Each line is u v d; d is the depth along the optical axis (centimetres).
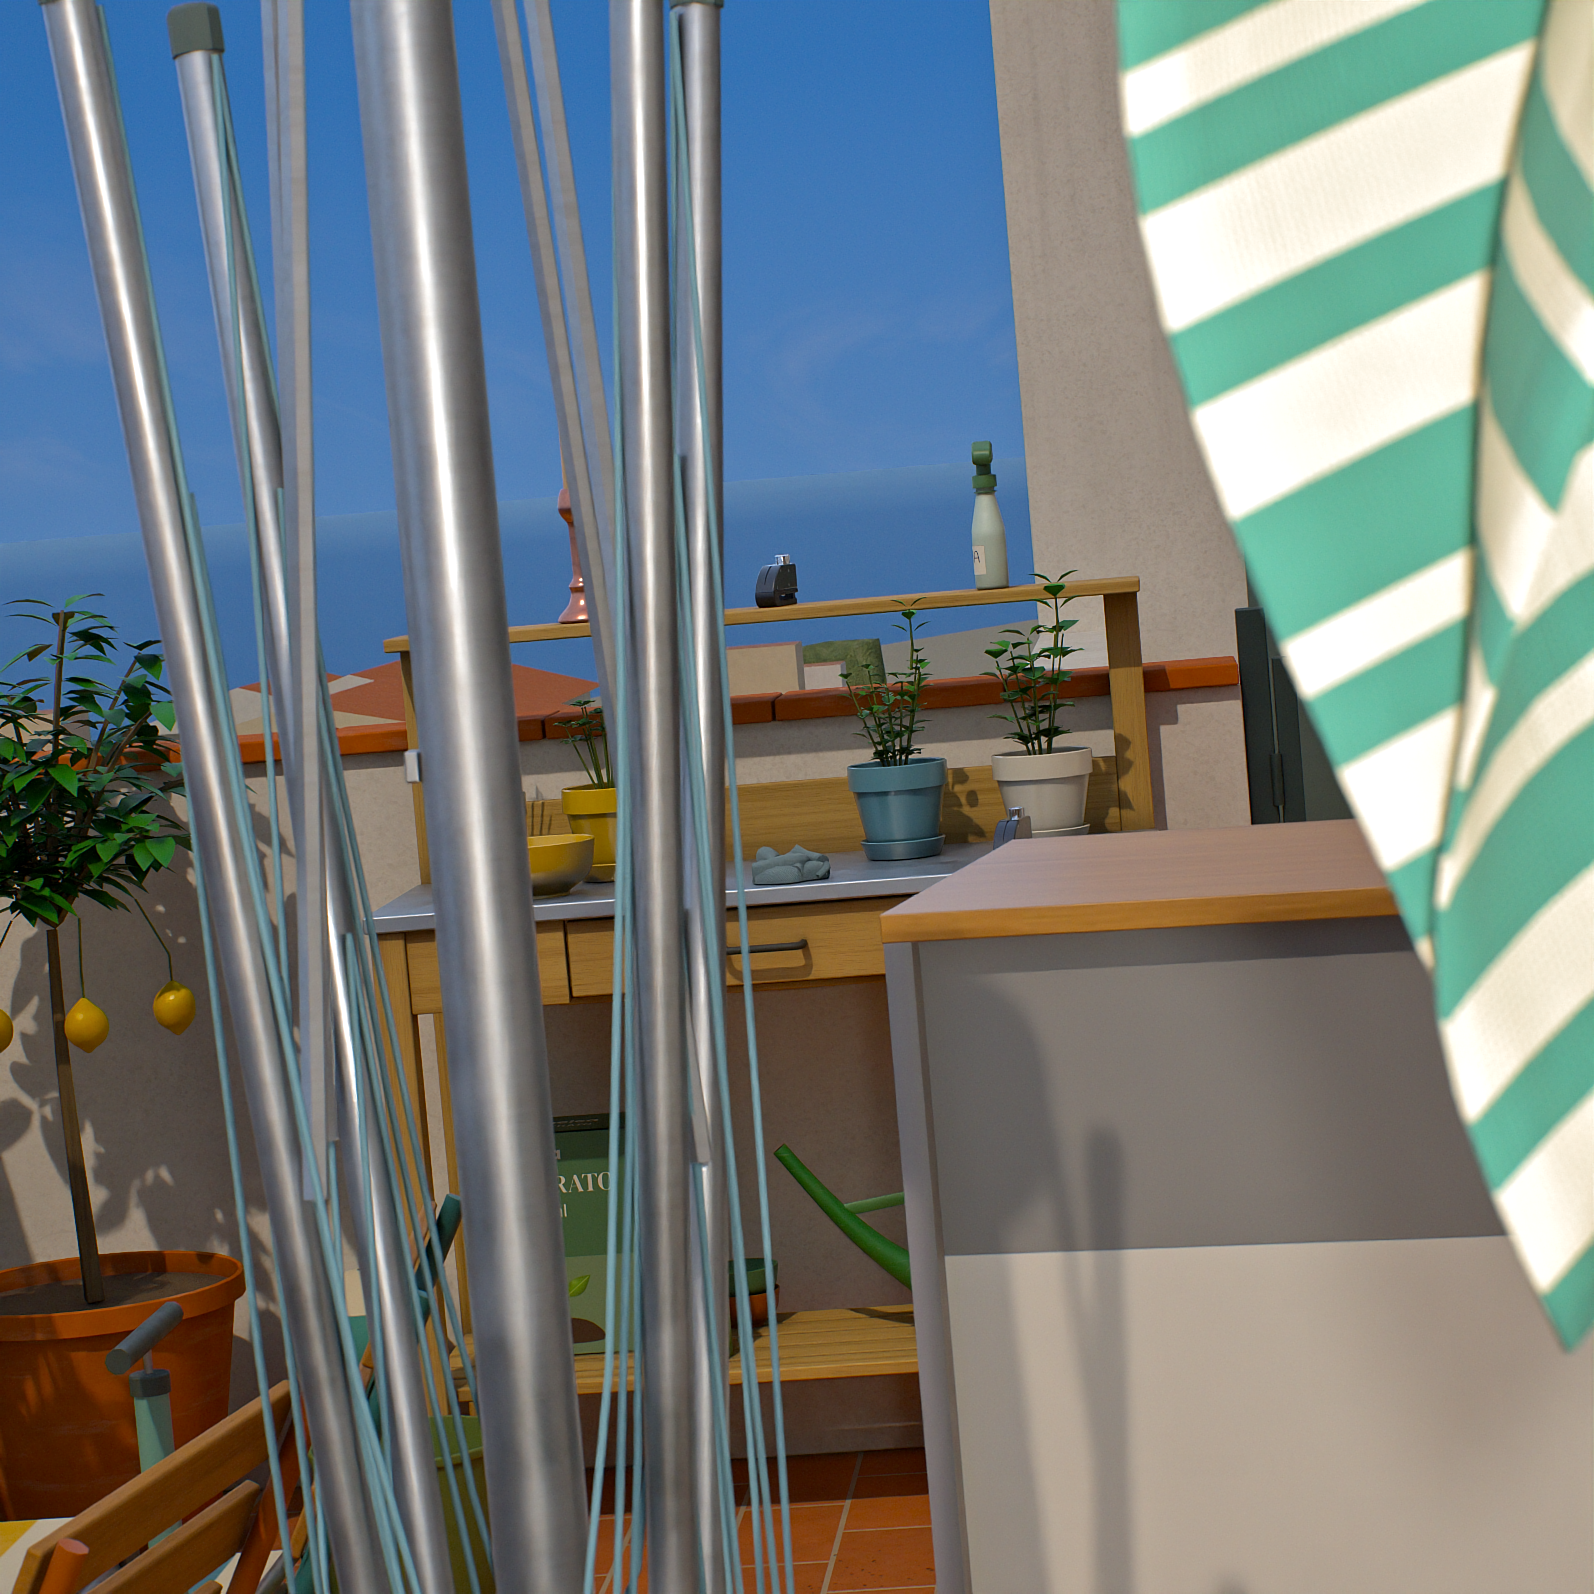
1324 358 52.8
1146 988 209.9
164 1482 236.4
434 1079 564.7
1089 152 674.6
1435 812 53.8
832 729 555.9
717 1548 162.2
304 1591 282.0
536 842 531.1
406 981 517.0
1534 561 48.1
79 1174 537.7
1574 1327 53.8
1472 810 51.8
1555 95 48.4
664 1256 148.5
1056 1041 211.3
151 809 564.6
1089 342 677.4
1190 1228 210.6
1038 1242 212.6
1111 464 678.8
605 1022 562.0
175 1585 248.2
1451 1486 208.7
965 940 211.9
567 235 149.0
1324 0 52.0
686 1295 149.2
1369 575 53.3
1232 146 51.4
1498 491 49.3
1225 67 51.0
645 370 143.4
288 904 564.2
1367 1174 208.1
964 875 227.6
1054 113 674.6
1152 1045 210.1
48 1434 525.2
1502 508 49.2
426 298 152.0
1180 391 676.9
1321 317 52.7
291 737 163.1
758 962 513.8
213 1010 150.5
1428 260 53.5
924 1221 212.1
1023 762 527.4
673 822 146.2
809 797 549.9
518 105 158.1
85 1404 523.9
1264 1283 209.9
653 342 143.4
